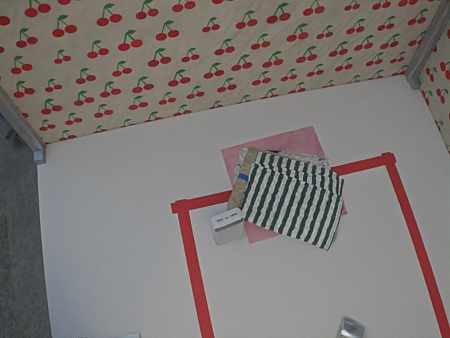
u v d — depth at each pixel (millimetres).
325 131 1201
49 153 1192
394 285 1027
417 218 1094
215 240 1035
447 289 1016
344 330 944
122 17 848
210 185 1144
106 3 803
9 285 1755
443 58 1091
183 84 1103
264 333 992
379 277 1037
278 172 1102
